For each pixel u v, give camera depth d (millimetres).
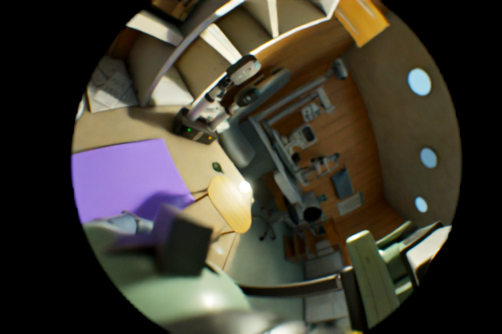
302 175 1863
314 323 839
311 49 874
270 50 646
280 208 1921
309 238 1778
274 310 796
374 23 196
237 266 914
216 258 205
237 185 427
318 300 1121
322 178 2337
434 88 323
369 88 1355
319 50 964
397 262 145
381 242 228
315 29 533
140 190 136
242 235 1233
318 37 664
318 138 2062
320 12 198
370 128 1816
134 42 111
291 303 1051
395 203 1815
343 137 1980
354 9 210
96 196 61
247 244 1211
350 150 2044
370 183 2223
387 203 2101
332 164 2200
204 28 127
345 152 2076
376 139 1860
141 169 151
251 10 199
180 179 226
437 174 583
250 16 235
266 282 1041
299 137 1716
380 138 1746
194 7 93
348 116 1826
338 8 271
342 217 2670
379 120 1540
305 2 187
